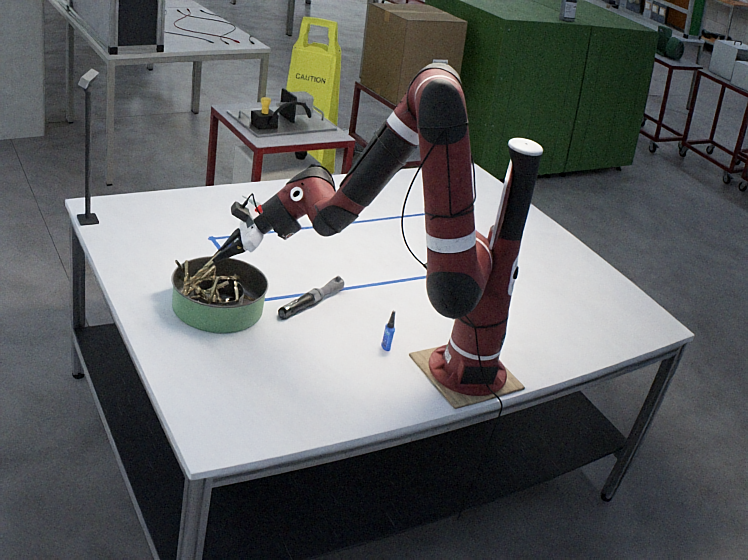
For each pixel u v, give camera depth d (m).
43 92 5.033
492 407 1.796
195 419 1.758
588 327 2.059
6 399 2.890
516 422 2.415
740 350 3.061
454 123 1.472
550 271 2.342
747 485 2.300
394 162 1.699
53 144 5.037
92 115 5.511
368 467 2.268
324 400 1.815
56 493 2.483
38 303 3.458
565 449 2.276
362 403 1.803
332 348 1.996
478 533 2.280
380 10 4.386
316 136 3.289
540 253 2.446
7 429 2.747
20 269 3.703
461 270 1.560
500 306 1.748
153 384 1.866
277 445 1.682
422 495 2.152
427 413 1.764
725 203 4.602
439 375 1.860
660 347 1.952
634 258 3.879
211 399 1.820
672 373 2.068
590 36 4.335
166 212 2.648
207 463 1.634
